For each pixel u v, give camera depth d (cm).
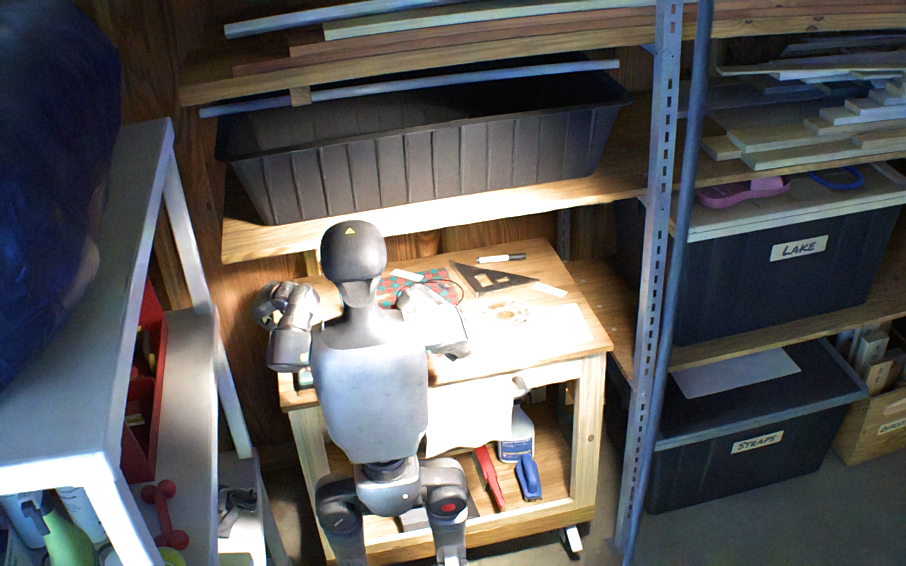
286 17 140.8
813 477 248.5
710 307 198.8
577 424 205.3
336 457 245.9
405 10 153.9
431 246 246.7
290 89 145.7
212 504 126.2
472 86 200.7
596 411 203.5
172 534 116.7
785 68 175.8
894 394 235.6
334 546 176.7
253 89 141.4
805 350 244.1
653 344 188.9
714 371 239.6
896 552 219.0
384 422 149.6
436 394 189.2
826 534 228.8
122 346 90.2
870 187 193.5
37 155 78.5
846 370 233.4
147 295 160.6
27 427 78.4
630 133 193.7
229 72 142.2
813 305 209.3
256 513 179.6
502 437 191.4
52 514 96.6
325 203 164.3
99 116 108.9
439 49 144.9
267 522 207.5
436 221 163.9
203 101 140.4
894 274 226.1
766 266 195.8
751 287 199.0
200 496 127.2
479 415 186.6
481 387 191.0
